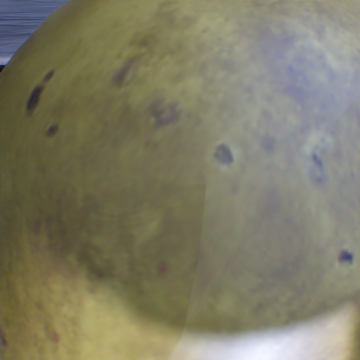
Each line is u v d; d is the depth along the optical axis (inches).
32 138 2.01
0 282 2.07
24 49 2.36
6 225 2.05
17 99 2.15
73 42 2.06
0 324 2.09
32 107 2.06
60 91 1.99
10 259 2.02
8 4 6.31
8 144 2.11
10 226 2.03
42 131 1.99
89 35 2.02
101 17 2.03
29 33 6.55
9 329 2.06
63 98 1.97
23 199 1.99
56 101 1.99
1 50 6.45
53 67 2.07
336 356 1.98
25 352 2.03
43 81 2.07
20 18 6.43
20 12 6.41
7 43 6.46
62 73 2.02
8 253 2.03
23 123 2.07
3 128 2.16
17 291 2.00
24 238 1.97
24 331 2.01
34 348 2.00
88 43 2.00
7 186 2.06
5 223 2.05
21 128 2.07
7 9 6.32
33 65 2.17
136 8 1.97
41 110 2.02
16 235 2.00
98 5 2.10
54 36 2.17
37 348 1.99
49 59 2.10
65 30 2.14
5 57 6.53
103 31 1.98
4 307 2.05
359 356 2.05
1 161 2.12
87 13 2.12
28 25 6.51
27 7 6.43
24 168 2.01
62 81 2.00
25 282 1.97
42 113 2.01
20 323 2.02
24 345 2.03
